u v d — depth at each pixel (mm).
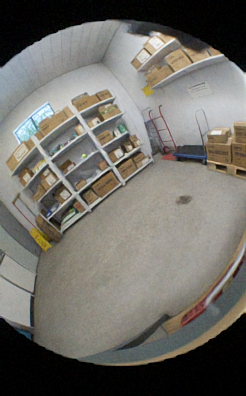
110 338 238
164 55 490
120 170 2126
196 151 1384
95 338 237
